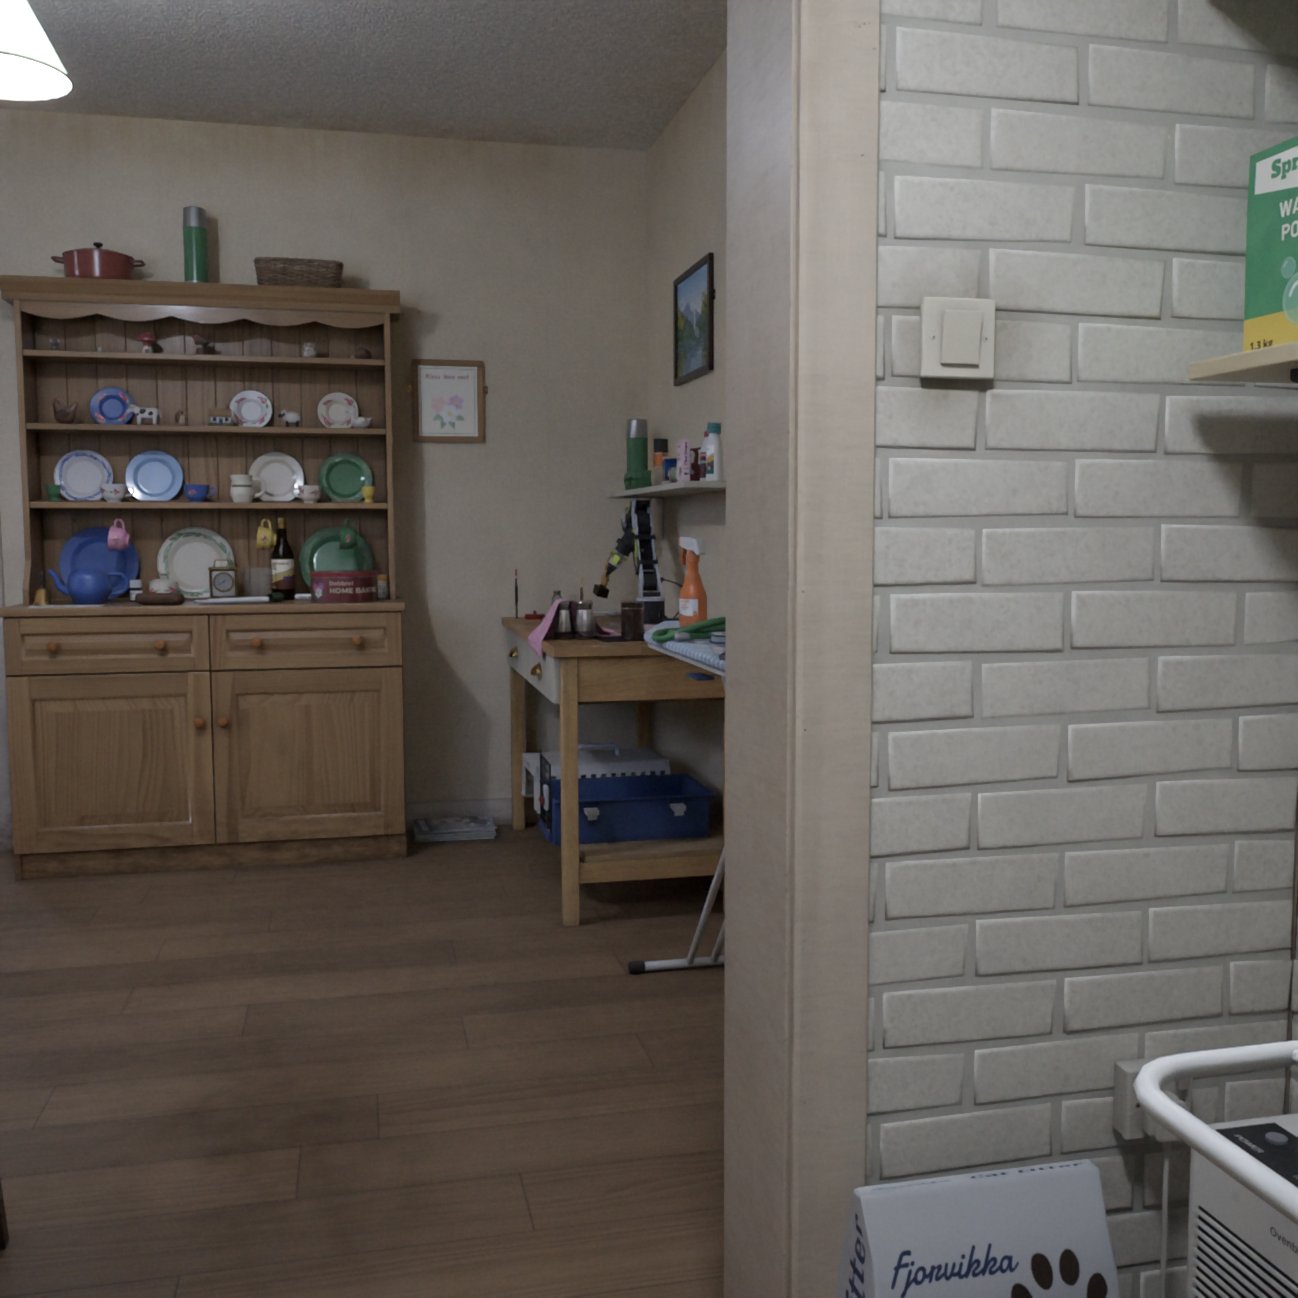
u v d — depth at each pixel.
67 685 4.096
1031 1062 1.492
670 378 4.558
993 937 1.466
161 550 4.509
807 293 1.335
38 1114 2.466
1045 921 1.480
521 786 4.805
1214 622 1.499
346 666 4.289
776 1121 1.452
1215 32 1.435
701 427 4.165
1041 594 1.444
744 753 1.543
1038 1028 1.490
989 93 1.381
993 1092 1.483
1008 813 1.458
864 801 1.391
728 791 1.614
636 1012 2.984
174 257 4.494
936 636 1.419
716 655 2.464
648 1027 2.894
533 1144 2.341
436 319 4.714
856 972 1.405
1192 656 1.497
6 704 4.471
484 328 4.755
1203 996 1.536
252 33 3.693
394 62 3.922
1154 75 1.423
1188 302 1.454
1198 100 1.438
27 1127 2.412
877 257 1.347
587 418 4.870
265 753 4.254
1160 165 1.435
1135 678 1.482
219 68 3.970
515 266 4.762
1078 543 1.450
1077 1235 1.373
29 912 3.781
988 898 1.461
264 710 4.241
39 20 3.596
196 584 4.542
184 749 4.200
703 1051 2.759
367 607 4.280
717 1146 2.332
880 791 1.422
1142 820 1.500
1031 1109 1.497
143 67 3.961
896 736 1.418
